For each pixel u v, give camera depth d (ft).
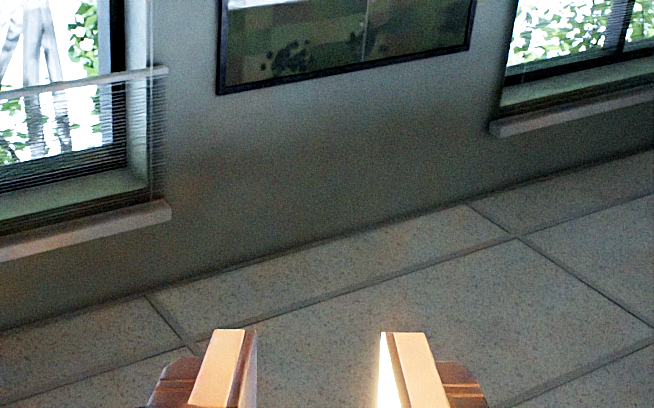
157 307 8.900
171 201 8.814
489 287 9.636
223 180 9.045
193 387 0.468
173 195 8.796
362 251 10.043
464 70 10.205
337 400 7.987
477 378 8.374
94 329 8.566
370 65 9.344
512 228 10.697
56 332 8.487
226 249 9.461
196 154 8.731
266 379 8.151
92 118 7.796
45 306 8.558
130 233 8.718
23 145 7.564
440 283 9.632
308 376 8.227
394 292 9.431
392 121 9.947
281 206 9.613
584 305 9.482
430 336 8.852
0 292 8.230
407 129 10.126
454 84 10.217
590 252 10.373
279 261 9.757
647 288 9.835
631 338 9.059
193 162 8.753
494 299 9.456
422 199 10.772
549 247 10.399
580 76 11.811
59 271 8.472
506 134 10.745
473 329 8.997
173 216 8.906
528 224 10.803
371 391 8.119
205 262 9.384
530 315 9.264
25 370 8.018
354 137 9.746
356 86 9.447
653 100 12.445
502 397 8.178
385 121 9.890
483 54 10.258
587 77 11.799
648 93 11.935
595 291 9.716
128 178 8.687
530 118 10.928
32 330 8.486
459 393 0.465
